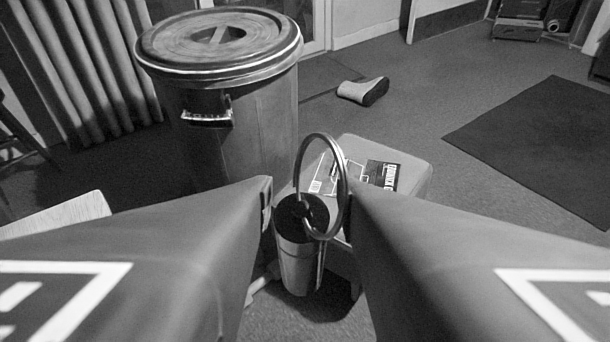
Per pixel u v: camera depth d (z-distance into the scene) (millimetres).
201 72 1045
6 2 1629
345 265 1130
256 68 1081
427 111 2201
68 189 1816
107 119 2028
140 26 1994
